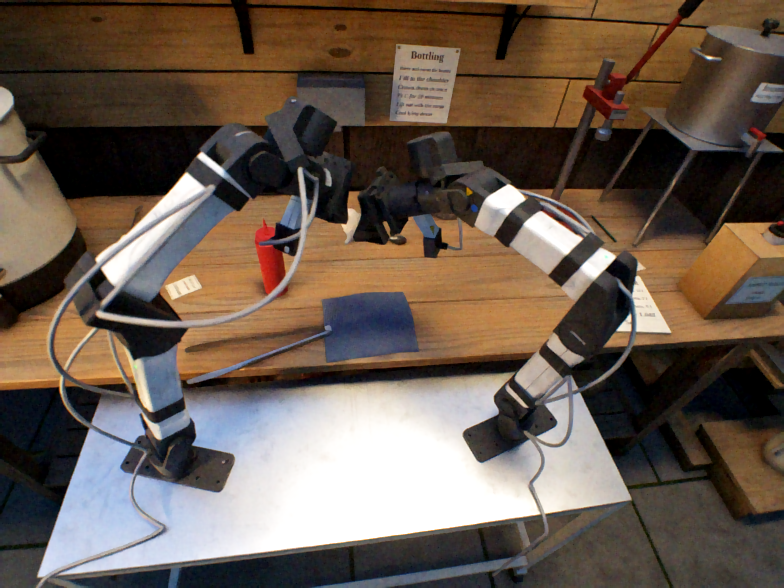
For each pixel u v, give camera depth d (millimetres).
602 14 1042
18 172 781
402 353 884
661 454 1652
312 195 609
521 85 1154
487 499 762
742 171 1520
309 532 708
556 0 852
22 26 921
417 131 1275
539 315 981
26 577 1251
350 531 713
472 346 907
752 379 1852
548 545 1062
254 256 1066
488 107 1191
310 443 817
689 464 1575
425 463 802
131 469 751
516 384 721
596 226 1243
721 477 1539
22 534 1330
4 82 999
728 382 1917
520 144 1351
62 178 1251
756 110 912
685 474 1599
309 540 700
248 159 486
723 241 939
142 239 470
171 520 707
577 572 1353
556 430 864
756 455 1538
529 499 766
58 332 869
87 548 669
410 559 1356
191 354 851
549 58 1109
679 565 1380
